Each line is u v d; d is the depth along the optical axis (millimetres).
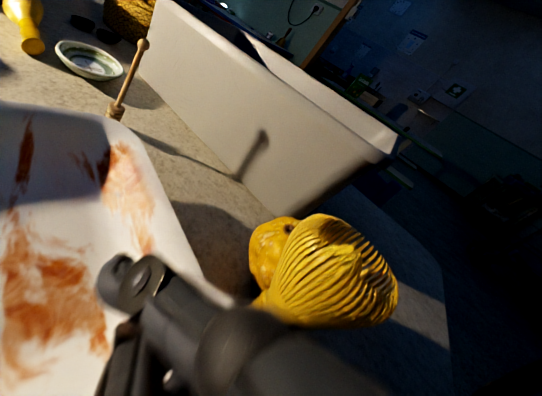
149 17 561
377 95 5579
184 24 385
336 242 160
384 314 114
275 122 310
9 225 166
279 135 308
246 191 346
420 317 314
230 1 2988
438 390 240
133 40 593
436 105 4987
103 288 70
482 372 1311
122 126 251
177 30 396
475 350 1428
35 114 210
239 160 351
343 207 456
